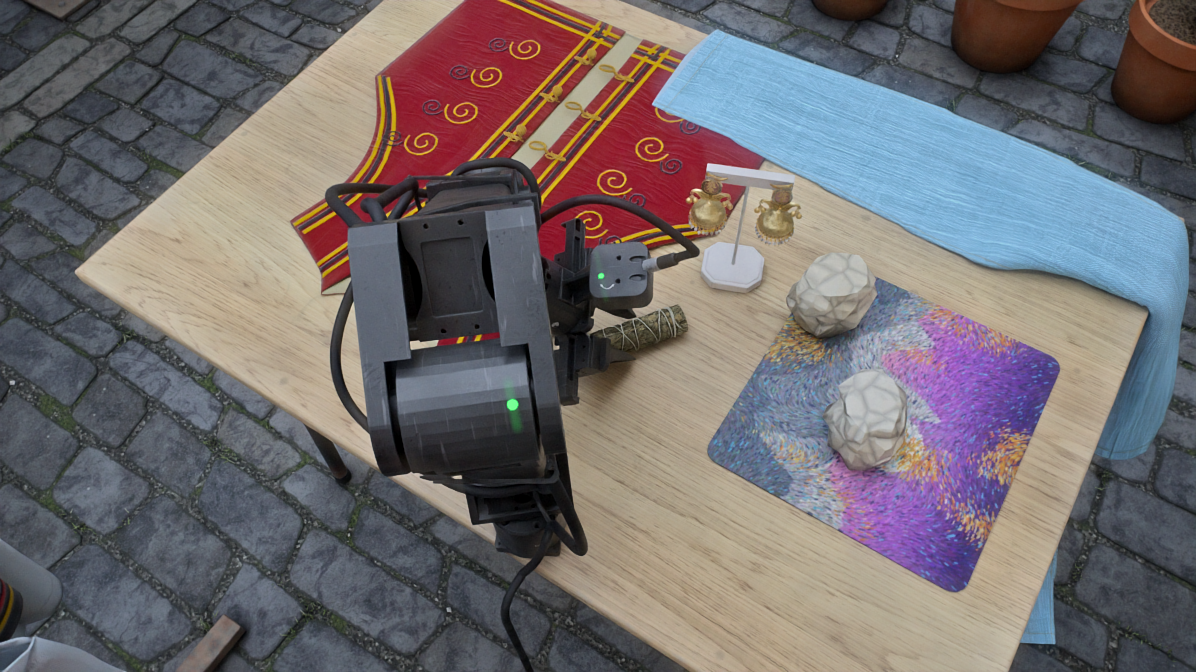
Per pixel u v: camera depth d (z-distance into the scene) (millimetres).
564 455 664
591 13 1100
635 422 804
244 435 1644
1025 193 921
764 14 2212
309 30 2230
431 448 394
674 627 708
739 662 692
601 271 698
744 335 848
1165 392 963
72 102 2133
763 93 1002
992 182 932
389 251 396
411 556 1512
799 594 718
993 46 1994
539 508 681
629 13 1097
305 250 921
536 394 394
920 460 773
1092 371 815
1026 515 746
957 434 784
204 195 965
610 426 803
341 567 1505
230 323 876
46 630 1469
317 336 864
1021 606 707
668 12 2221
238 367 849
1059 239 866
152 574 1513
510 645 1432
